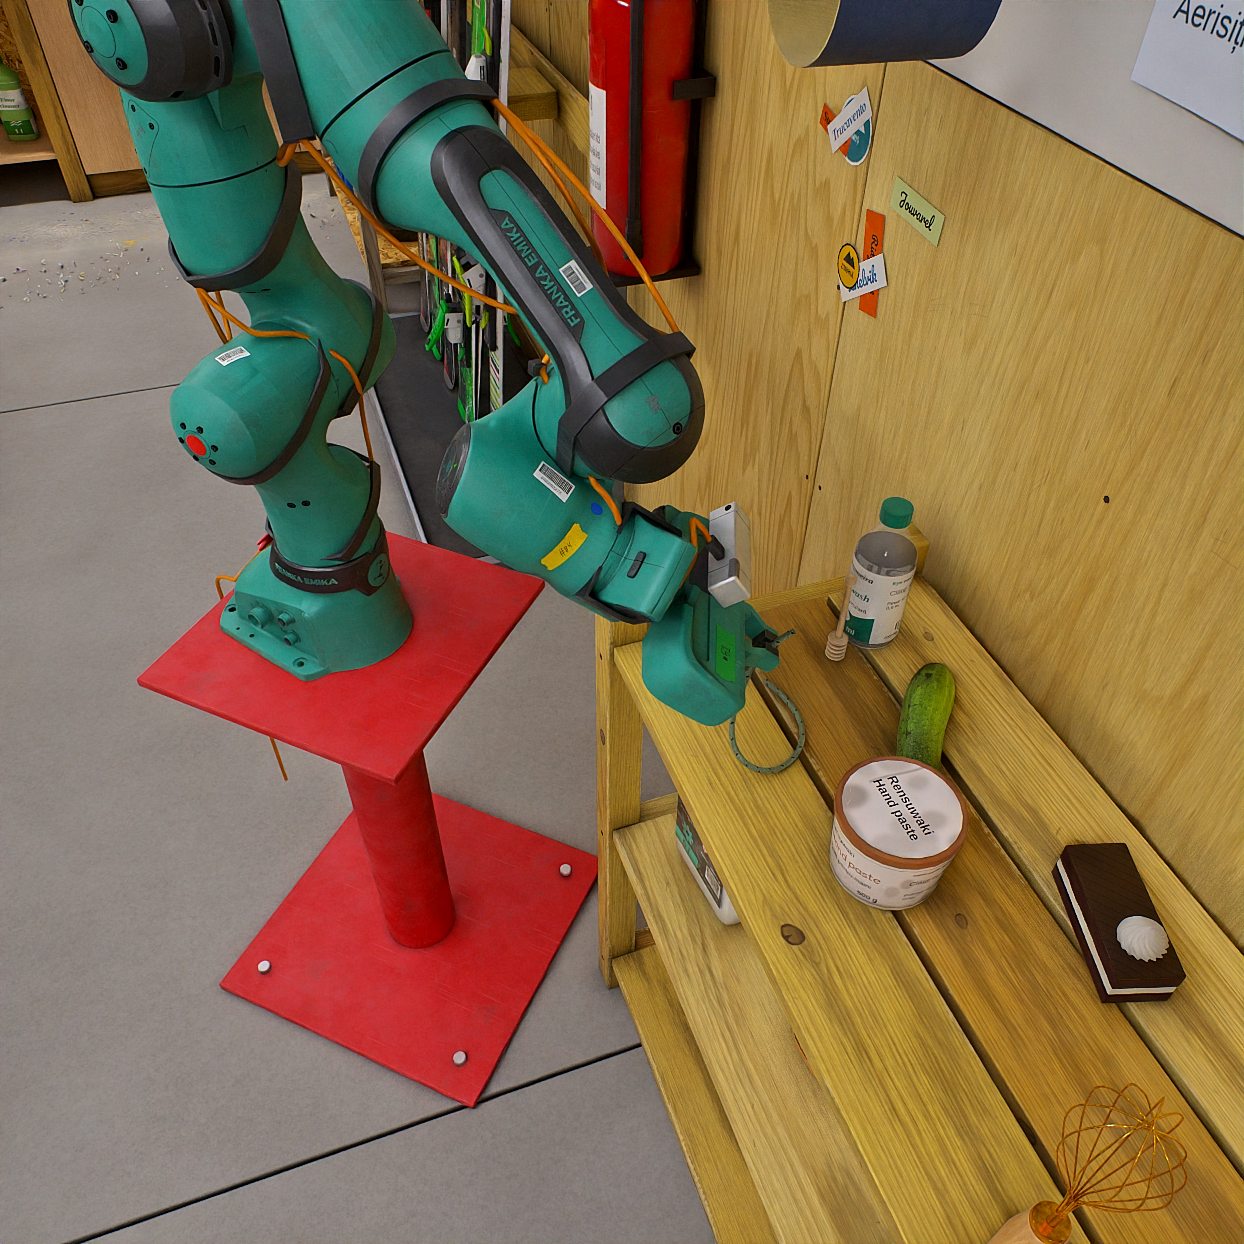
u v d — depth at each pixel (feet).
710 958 3.898
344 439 8.761
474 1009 5.162
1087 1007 2.647
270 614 3.795
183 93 2.324
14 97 11.712
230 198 2.725
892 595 3.372
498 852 5.818
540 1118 4.832
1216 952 2.763
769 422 5.076
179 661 3.854
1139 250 2.702
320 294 3.049
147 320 10.166
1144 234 2.675
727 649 2.712
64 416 8.943
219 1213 4.525
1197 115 2.450
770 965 2.718
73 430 8.793
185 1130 4.769
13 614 7.183
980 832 3.026
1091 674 3.260
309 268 2.973
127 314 10.246
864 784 2.809
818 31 2.984
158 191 2.737
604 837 4.402
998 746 3.258
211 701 3.715
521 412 2.535
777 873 2.916
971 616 3.814
